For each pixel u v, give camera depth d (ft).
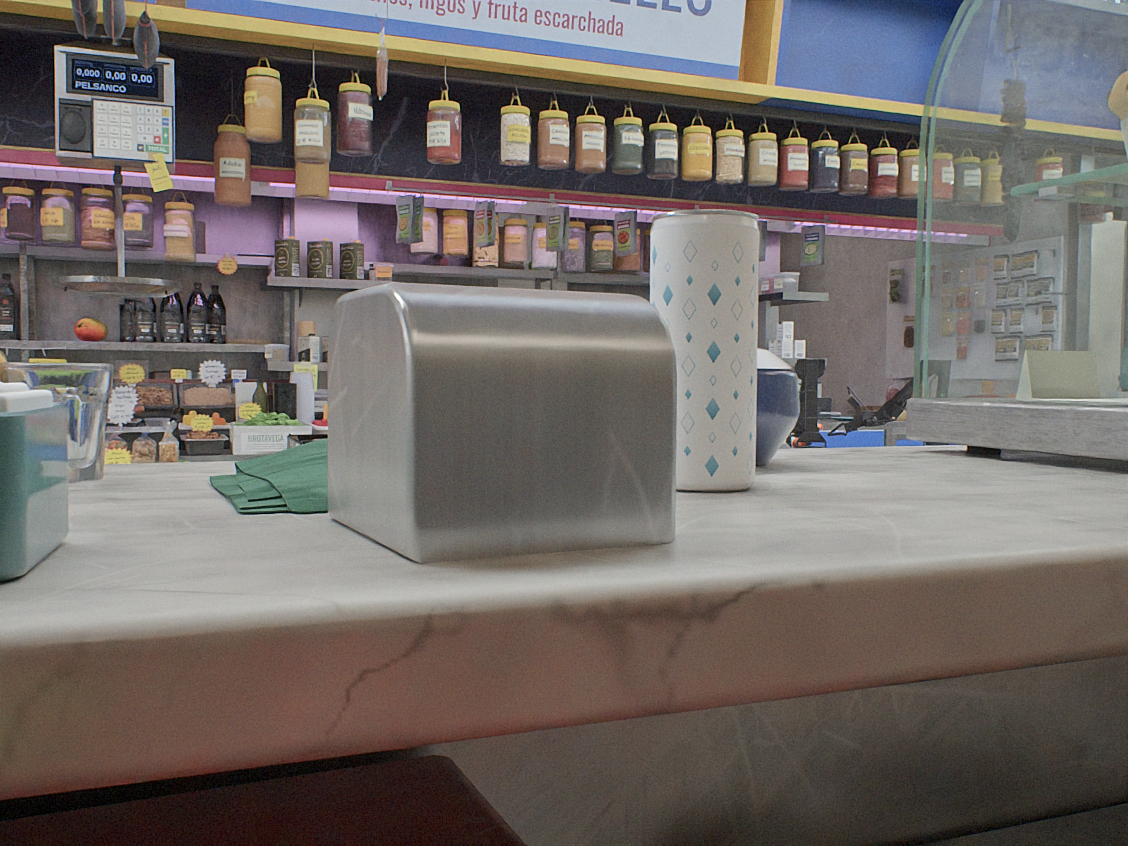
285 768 1.312
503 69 13.894
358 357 1.126
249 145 14.102
